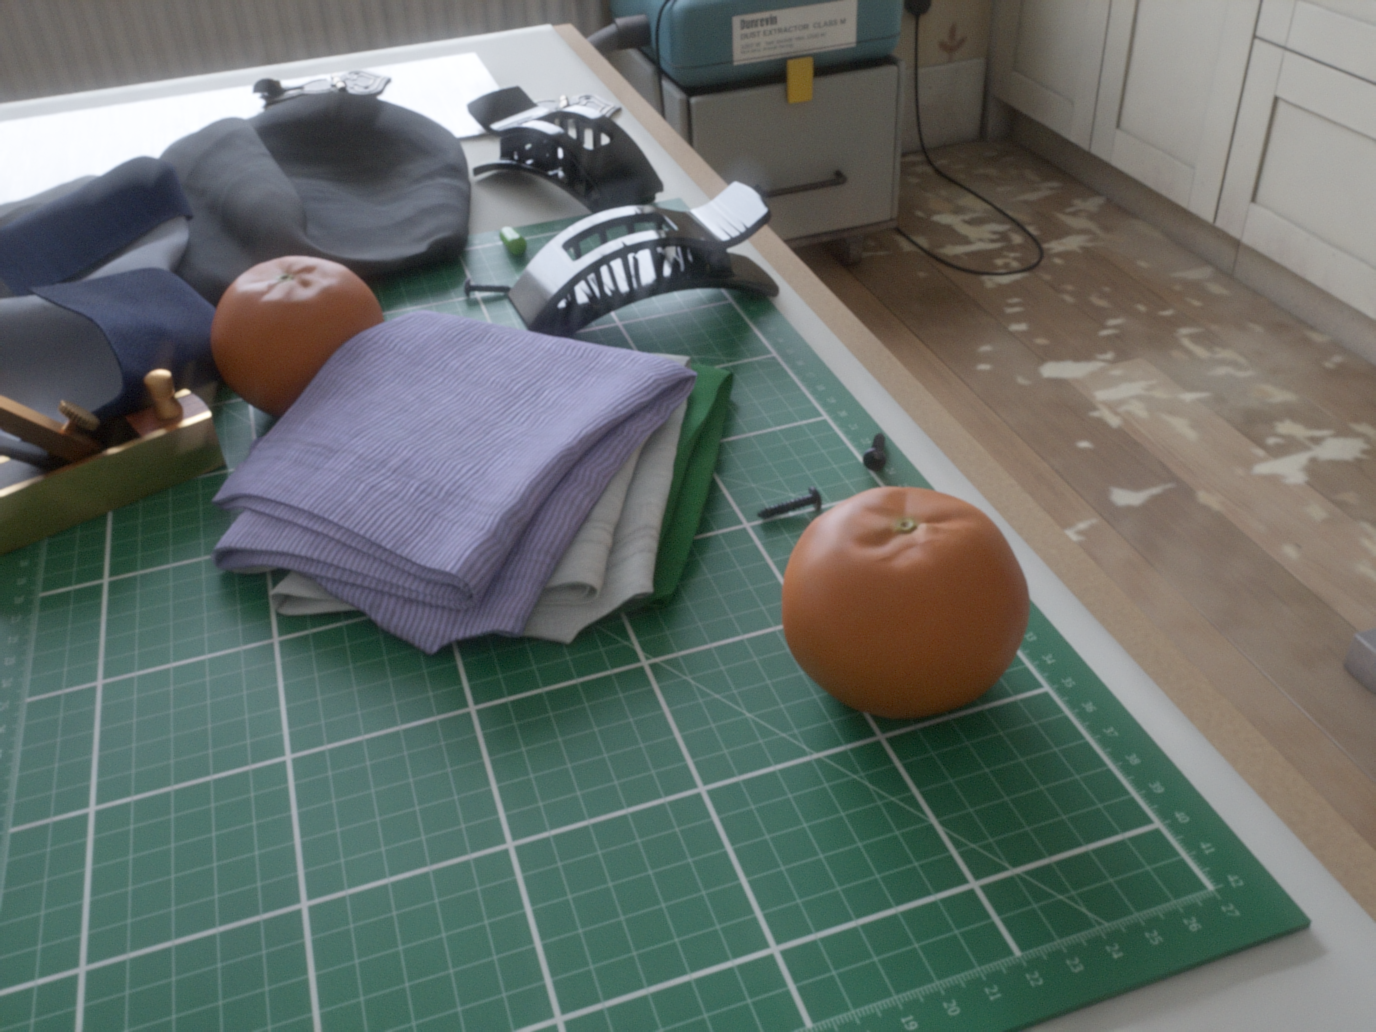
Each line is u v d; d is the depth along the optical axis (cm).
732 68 191.6
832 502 41.9
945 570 31.1
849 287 216.7
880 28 195.3
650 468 40.9
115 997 28.3
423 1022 27.5
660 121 73.0
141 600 39.6
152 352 45.6
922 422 46.2
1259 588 149.3
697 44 187.7
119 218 55.9
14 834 32.3
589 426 39.5
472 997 27.9
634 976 28.1
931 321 205.5
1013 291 212.4
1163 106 211.6
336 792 32.9
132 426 44.1
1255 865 29.6
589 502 38.5
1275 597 147.9
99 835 32.1
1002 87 256.1
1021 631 32.4
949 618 30.8
